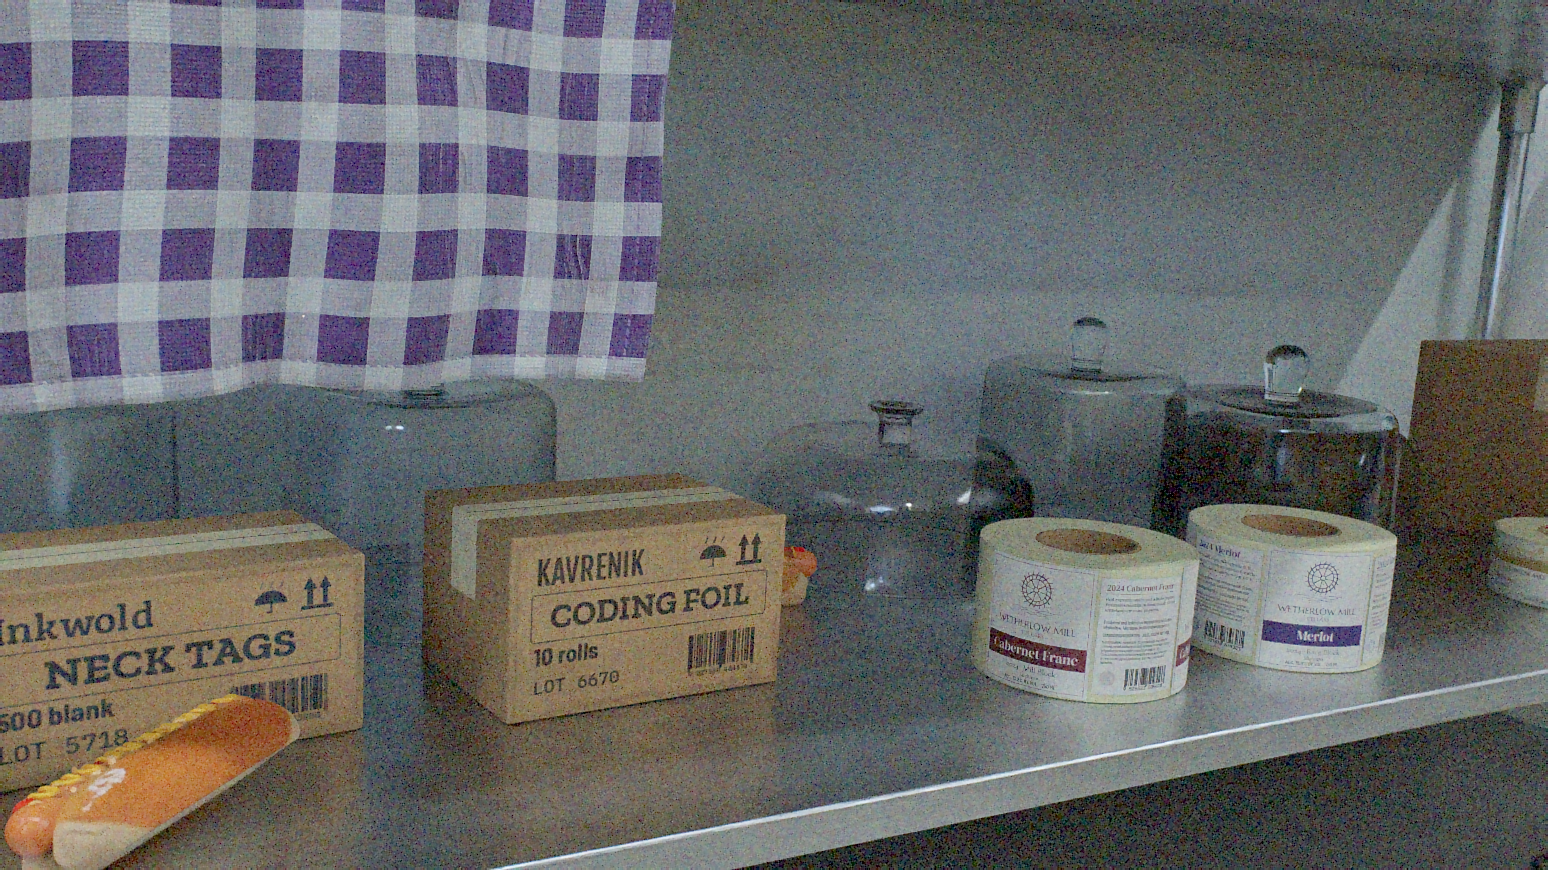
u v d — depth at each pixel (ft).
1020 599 3.807
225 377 2.041
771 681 3.783
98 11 1.903
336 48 2.028
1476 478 5.893
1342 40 5.744
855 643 4.138
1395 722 3.949
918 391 5.927
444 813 2.933
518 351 2.244
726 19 5.236
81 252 1.945
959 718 3.609
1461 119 7.243
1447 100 7.169
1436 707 4.026
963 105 5.793
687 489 3.924
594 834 2.879
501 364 2.243
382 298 2.117
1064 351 6.263
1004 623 3.853
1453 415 5.968
